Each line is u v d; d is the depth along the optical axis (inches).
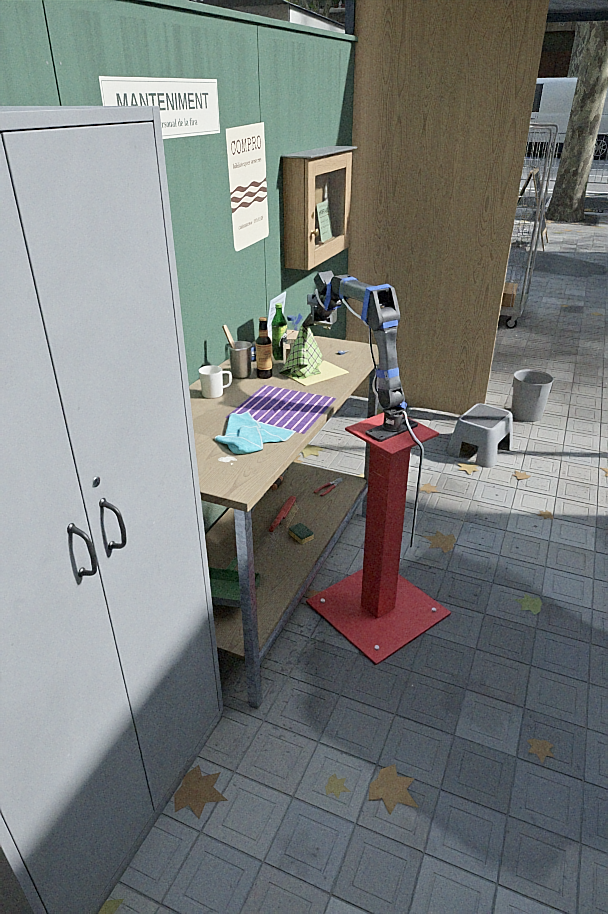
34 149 36.49
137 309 48.32
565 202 390.47
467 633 94.82
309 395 87.21
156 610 60.28
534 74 117.41
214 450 74.02
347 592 101.82
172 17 71.18
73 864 55.79
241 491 66.41
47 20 55.95
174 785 72.08
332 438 148.10
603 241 341.47
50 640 46.76
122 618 55.12
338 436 148.96
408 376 157.69
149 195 46.86
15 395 38.96
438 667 89.13
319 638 93.96
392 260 145.29
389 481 83.70
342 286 81.33
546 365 187.34
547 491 128.15
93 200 41.68
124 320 47.16
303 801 72.43
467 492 127.99
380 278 148.51
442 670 88.66
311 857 66.97
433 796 72.74
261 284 105.22
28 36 54.50
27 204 36.84
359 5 123.55
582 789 73.51
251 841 68.51
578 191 386.69
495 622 96.62
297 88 102.75
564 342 204.08
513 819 70.36
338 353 100.80
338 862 66.53
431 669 88.93
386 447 78.57
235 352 90.29
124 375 48.50
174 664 66.00
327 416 82.51
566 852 67.23
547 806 71.61
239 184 92.09
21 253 37.17
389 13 122.15
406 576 105.89
